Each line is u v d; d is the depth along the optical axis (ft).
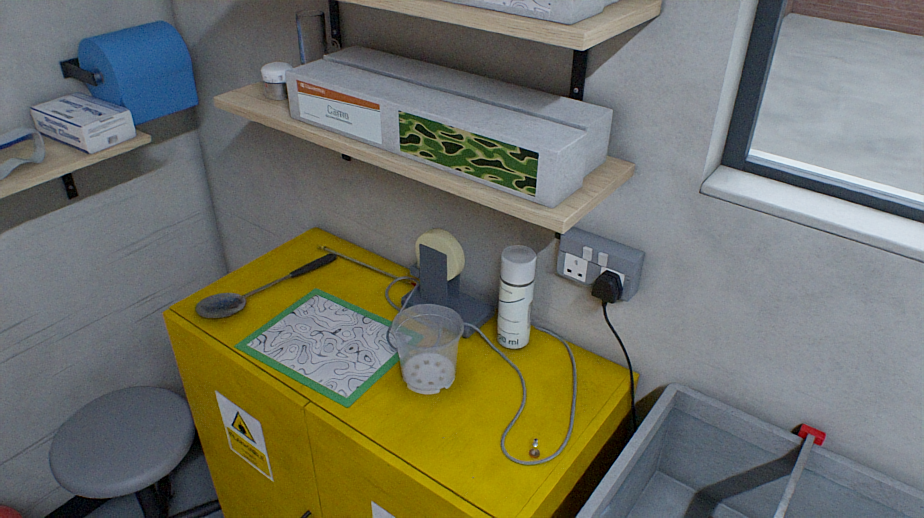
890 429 3.393
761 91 3.359
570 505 3.961
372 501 3.987
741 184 3.443
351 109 3.724
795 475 3.377
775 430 3.681
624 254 3.811
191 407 5.208
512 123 3.290
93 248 5.772
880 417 3.398
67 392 6.028
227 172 6.207
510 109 3.502
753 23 3.227
